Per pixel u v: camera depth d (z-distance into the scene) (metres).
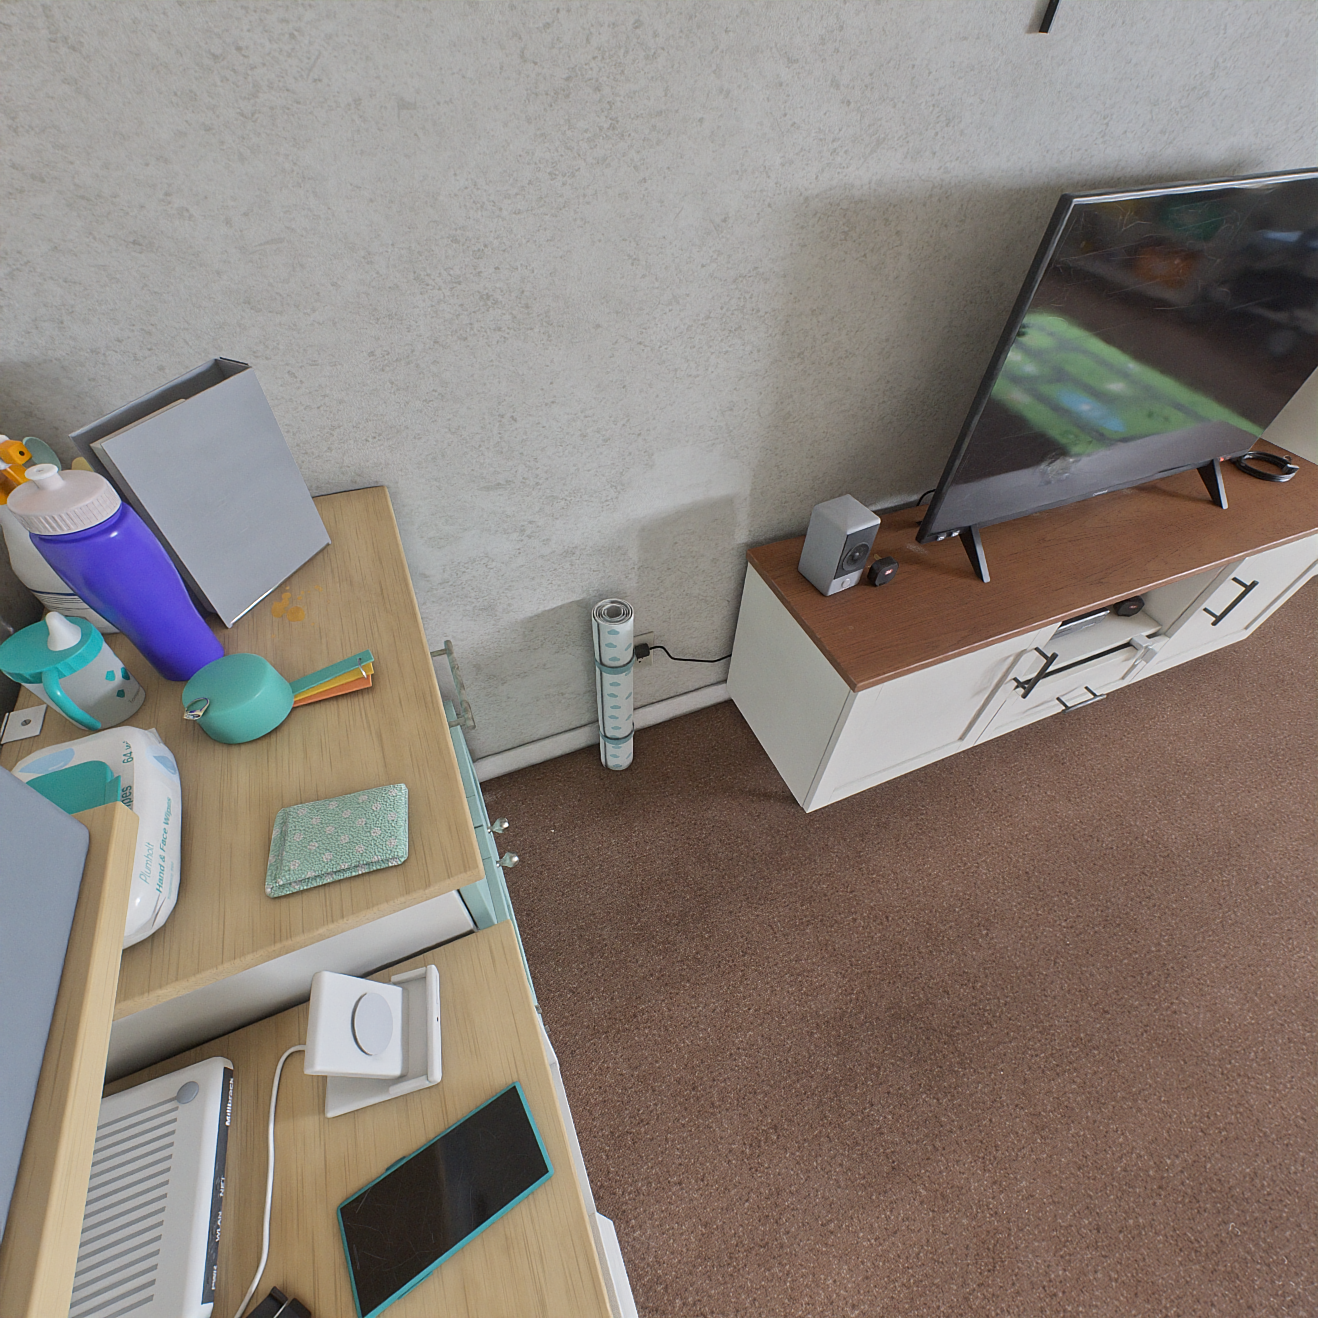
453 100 0.684
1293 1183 1.110
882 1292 0.993
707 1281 0.992
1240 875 1.479
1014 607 1.232
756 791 1.570
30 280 0.654
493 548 1.100
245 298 0.728
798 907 1.381
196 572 0.675
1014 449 1.154
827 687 1.193
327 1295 0.477
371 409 0.863
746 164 0.841
